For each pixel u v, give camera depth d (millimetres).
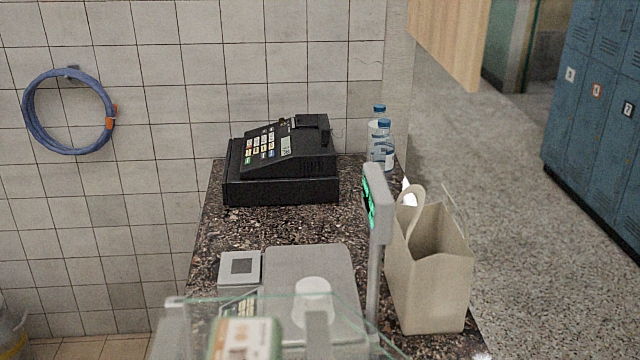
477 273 2865
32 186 2073
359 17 1865
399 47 1934
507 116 4910
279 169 1696
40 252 2219
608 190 3095
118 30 1820
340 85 1978
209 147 2055
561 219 3345
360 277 1426
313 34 1880
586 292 2729
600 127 3150
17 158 2012
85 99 1925
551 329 2495
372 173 1015
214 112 1988
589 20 3221
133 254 2262
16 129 1958
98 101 1933
